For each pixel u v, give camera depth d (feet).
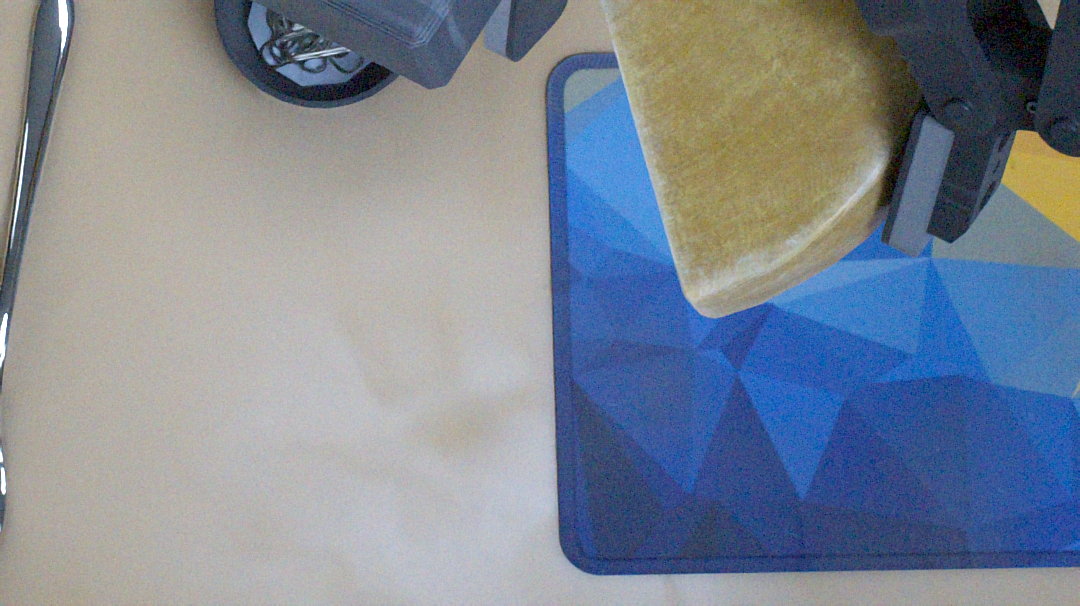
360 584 2.552
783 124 1.586
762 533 2.543
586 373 2.558
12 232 2.547
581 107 2.579
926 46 1.459
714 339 2.559
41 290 2.578
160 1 2.600
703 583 2.548
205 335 2.573
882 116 1.564
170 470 2.563
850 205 1.566
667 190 1.608
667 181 1.609
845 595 2.546
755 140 1.591
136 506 2.560
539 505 2.556
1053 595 2.544
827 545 2.542
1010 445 2.548
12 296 2.536
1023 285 2.560
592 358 2.559
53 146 2.590
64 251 2.581
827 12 1.588
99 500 2.561
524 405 2.564
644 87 1.626
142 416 2.567
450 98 2.590
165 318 2.575
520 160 2.584
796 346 2.558
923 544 2.541
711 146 1.602
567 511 2.547
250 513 2.558
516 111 2.588
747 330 2.559
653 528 2.545
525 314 2.571
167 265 2.579
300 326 2.573
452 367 2.568
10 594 2.554
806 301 2.561
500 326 2.571
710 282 1.589
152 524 2.558
